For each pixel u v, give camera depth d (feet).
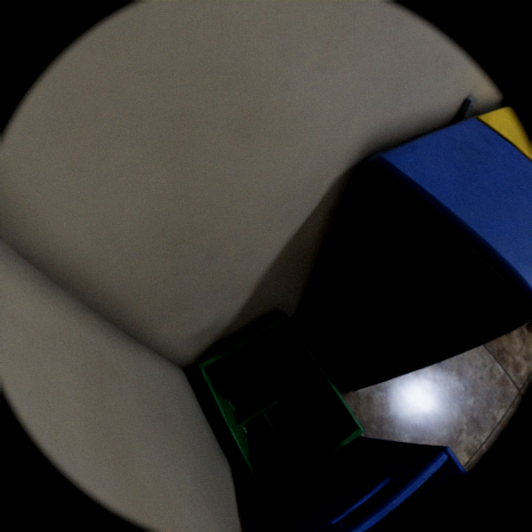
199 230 1.042
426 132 1.466
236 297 1.729
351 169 1.325
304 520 1.187
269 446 2.515
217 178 0.895
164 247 1.003
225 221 1.088
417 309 1.371
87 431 0.582
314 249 1.852
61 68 0.426
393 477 1.079
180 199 0.874
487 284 0.939
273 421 2.646
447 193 1.033
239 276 1.528
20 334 0.525
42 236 0.677
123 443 0.712
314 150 1.060
